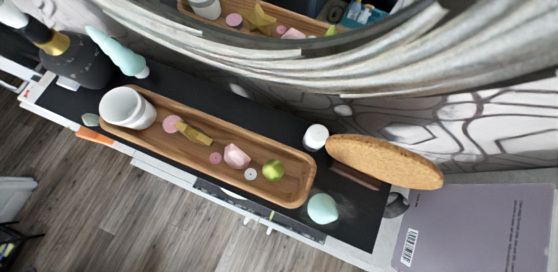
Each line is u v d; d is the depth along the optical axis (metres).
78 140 1.648
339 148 0.306
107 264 1.426
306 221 0.377
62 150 1.627
